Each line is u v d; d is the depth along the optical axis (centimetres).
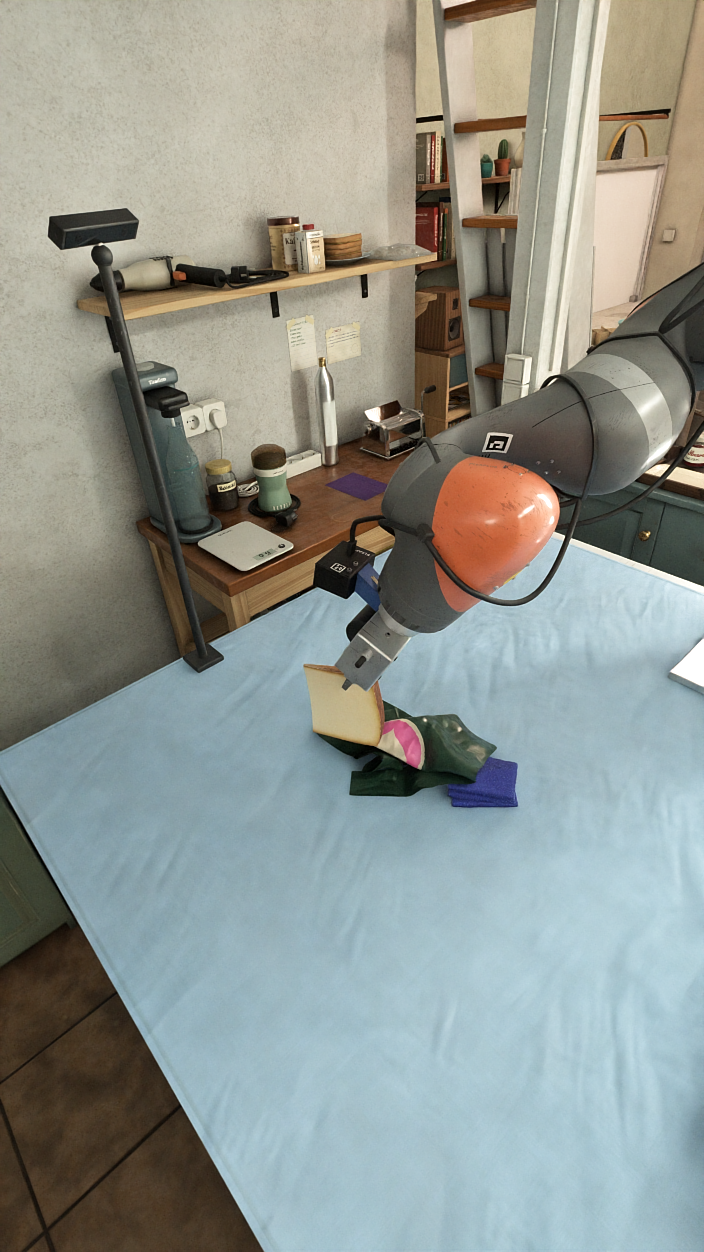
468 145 200.6
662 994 72.2
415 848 89.2
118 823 95.4
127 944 80.3
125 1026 155.1
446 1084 66.4
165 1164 133.1
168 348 168.7
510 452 66.1
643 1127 62.6
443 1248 56.4
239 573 156.1
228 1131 64.1
